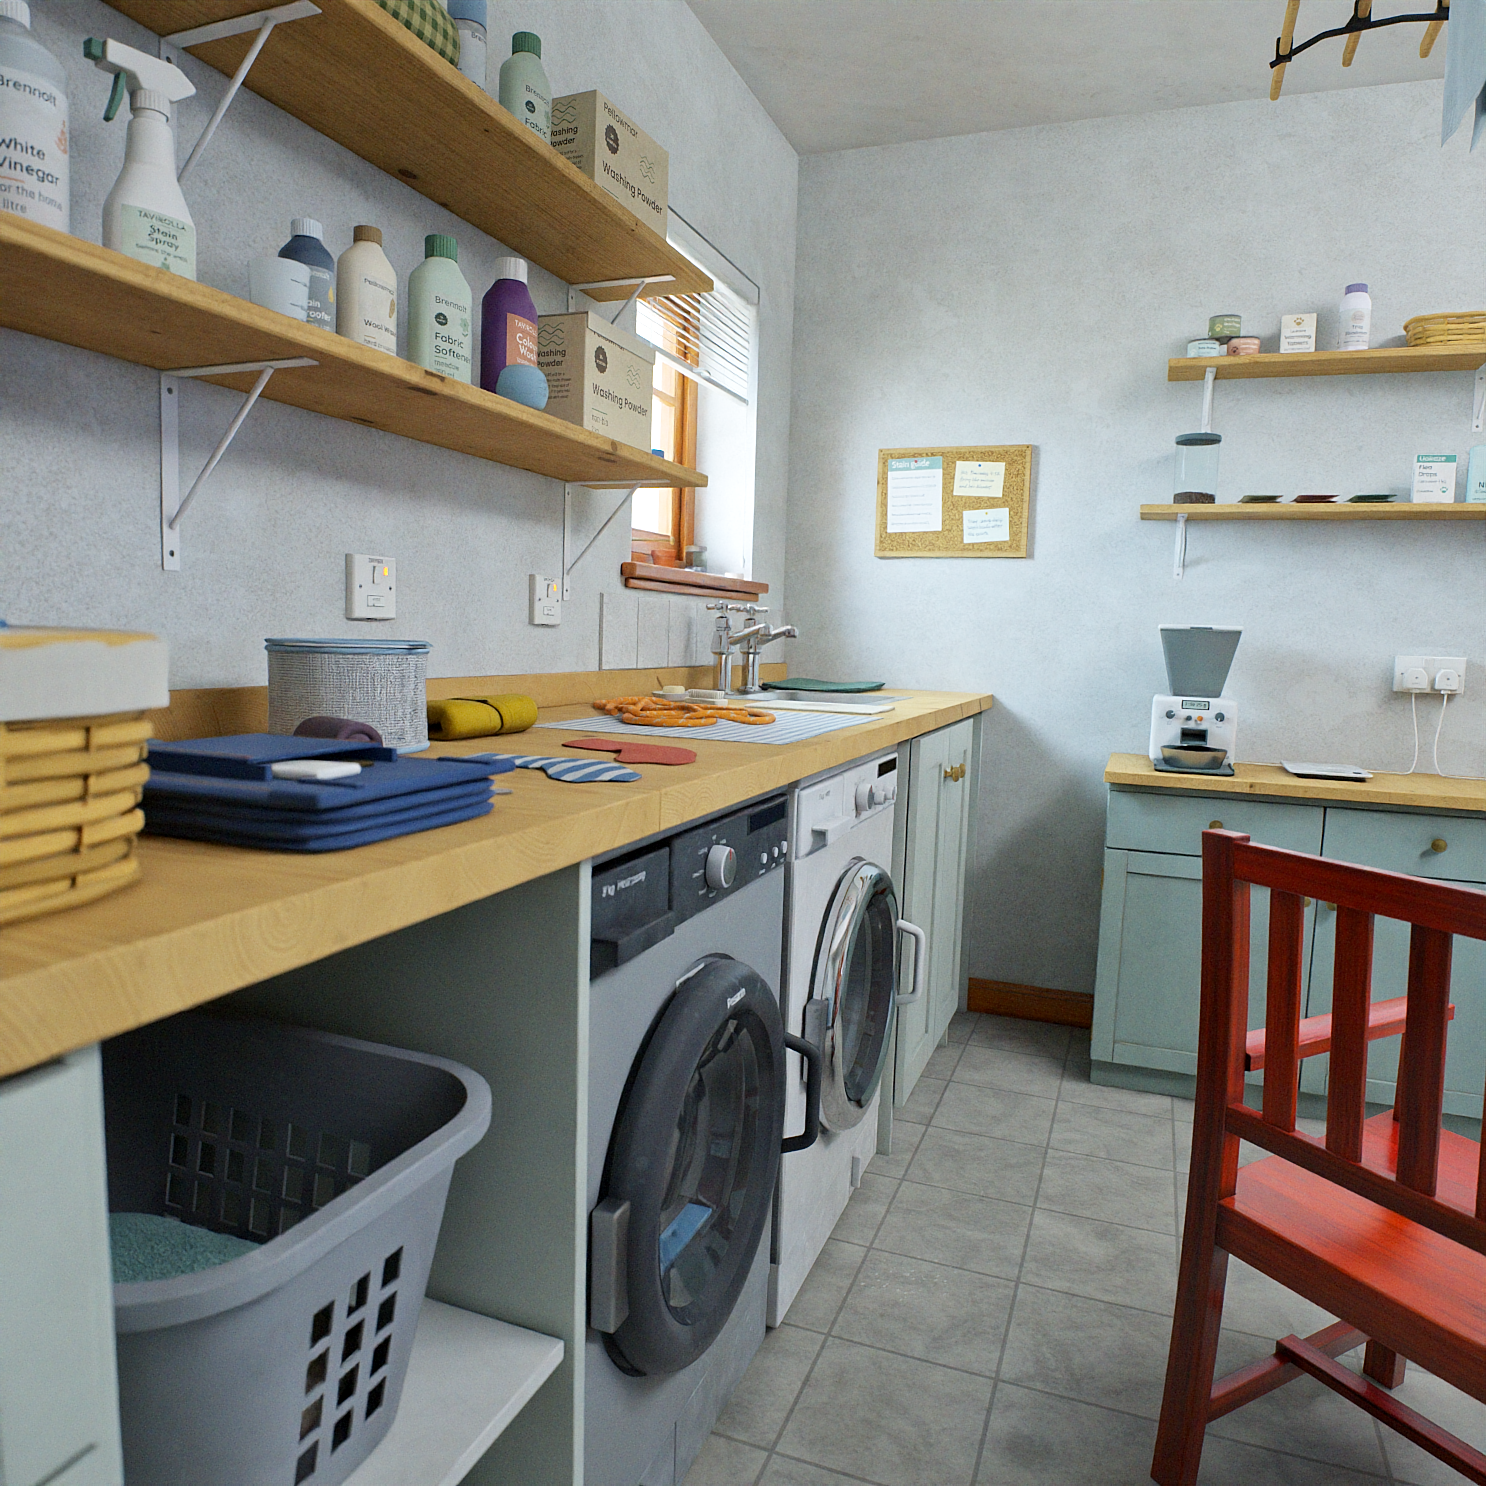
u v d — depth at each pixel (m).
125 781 0.526
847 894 1.658
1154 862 2.386
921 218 2.859
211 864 0.603
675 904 1.114
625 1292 0.999
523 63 1.477
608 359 1.666
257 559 1.274
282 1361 0.639
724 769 1.101
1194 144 2.605
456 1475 0.759
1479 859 2.155
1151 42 2.325
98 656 0.491
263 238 1.246
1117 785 2.401
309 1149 0.901
